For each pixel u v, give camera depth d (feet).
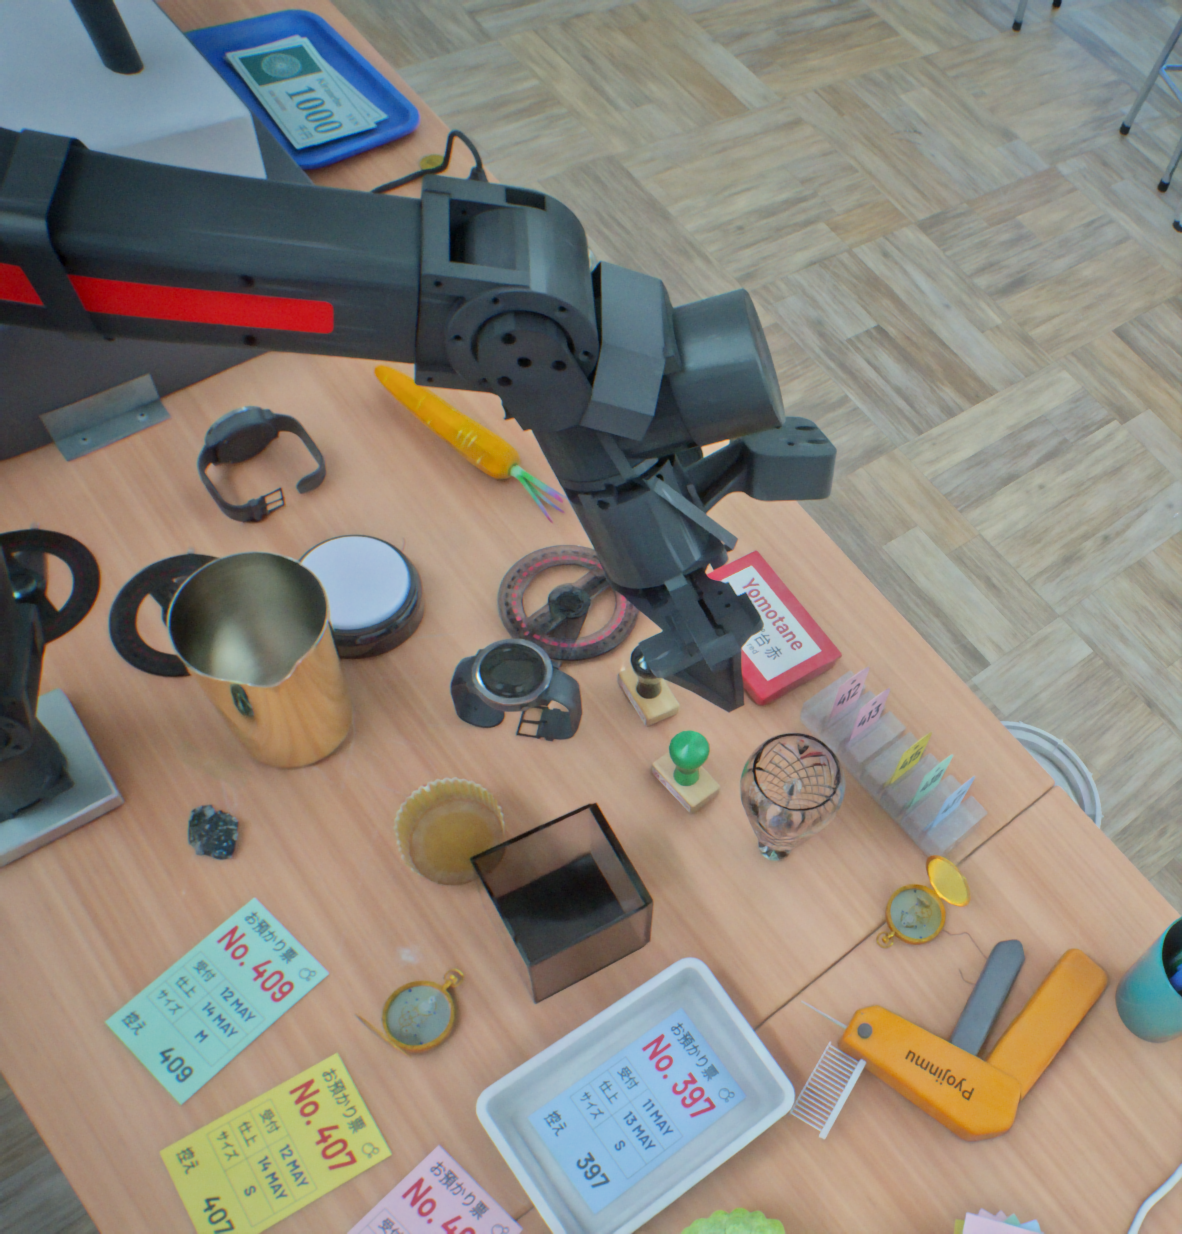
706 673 2.089
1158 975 2.475
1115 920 2.833
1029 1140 2.532
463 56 8.121
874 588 3.126
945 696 3.018
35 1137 4.488
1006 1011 2.656
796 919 2.637
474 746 2.643
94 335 1.375
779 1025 2.516
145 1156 2.095
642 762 2.725
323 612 2.362
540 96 8.098
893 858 2.766
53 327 1.358
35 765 2.212
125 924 2.276
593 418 1.654
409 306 1.468
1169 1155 2.592
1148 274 8.780
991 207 8.697
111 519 2.674
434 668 2.708
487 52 8.201
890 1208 2.396
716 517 3.106
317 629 2.446
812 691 2.927
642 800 2.681
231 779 2.469
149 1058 2.170
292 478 2.848
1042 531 7.318
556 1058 2.304
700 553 1.967
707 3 9.092
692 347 1.696
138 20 2.570
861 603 3.091
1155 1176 2.562
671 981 2.433
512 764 2.645
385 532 2.842
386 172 3.408
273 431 2.810
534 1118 2.293
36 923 2.231
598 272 1.709
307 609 2.401
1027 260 8.510
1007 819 2.894
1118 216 9.029
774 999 2.540
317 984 2.323
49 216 1.272
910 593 6.838
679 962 2.428
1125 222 9.015
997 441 7.586
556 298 1.496
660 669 1.920
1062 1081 2.612
